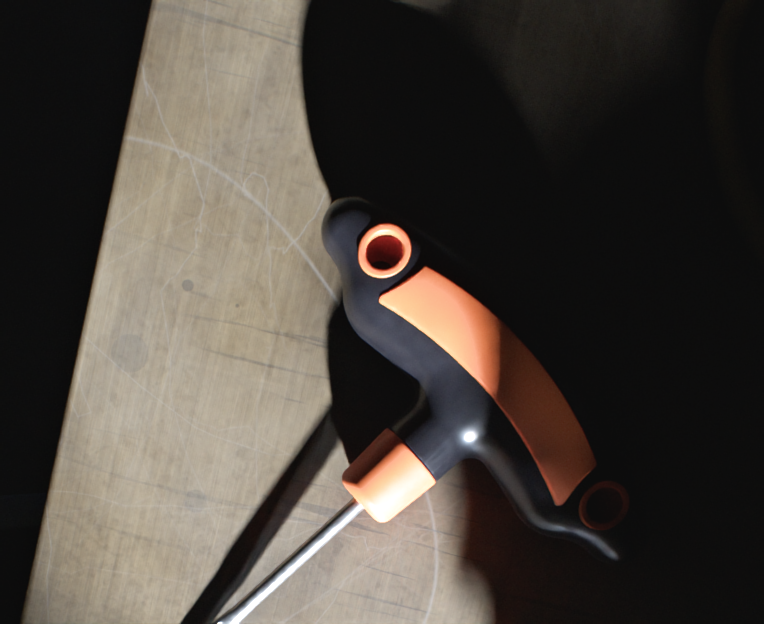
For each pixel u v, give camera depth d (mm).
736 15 164
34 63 1002
